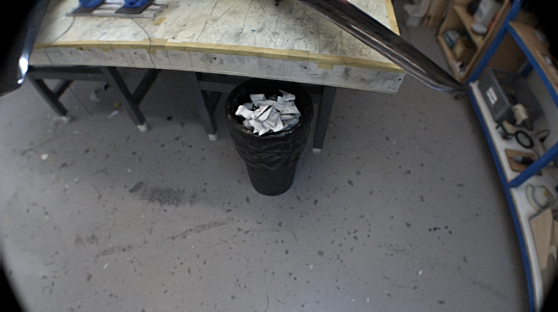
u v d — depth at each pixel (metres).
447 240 1.374
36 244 1.320
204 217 1.442
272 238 1.382
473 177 1.596
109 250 1.326
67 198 1.487
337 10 0.762
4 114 1.904
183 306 1.193
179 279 1.261
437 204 1.494
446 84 0.583
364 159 1.664
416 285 1.250
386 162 1.653
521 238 1.213
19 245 1.306
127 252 1.325
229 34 0.949
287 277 1.276
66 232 1.370
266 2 1.093
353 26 0.711
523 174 1.258
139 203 1.482
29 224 1.383
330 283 1.261
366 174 1.603
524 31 1.332
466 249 1.344
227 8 1.063
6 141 1.736
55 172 1.588
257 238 1.381
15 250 1.287
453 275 1.271
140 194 1.513
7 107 1.951
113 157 1.656
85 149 1.691
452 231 1.402
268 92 1.211
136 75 2.112
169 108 1.898
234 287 1.247
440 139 1.763
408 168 1.630
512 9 1.328
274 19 1.010
